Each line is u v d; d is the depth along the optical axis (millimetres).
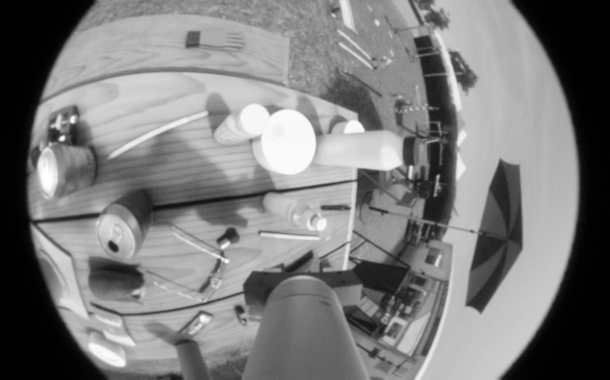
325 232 461
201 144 225
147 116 153
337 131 401
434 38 2366
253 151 287
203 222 242
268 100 290
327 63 1340
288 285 126
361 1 1710
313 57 1217
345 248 556
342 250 544
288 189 384
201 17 298
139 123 146
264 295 148
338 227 501
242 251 298
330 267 217
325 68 1332
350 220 542
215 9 560
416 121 4133
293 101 328
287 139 280
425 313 5212
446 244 4926
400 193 3290
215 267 261
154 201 181
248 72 502
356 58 1658
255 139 269
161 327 159
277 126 268
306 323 73
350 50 1526
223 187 261
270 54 538
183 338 191
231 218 277
